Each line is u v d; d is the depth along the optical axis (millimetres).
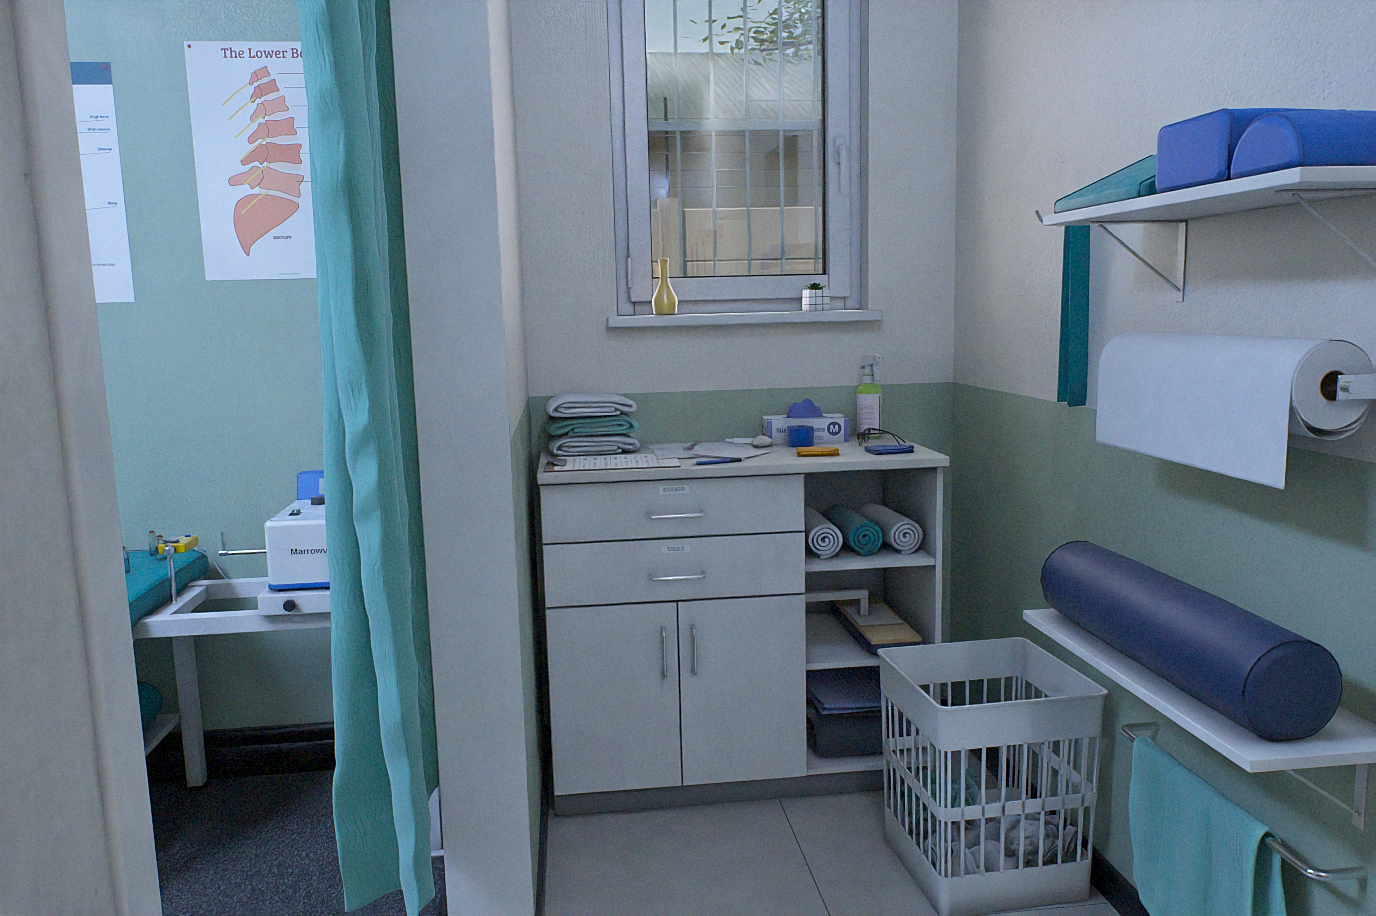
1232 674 1378
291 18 2603
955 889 2103
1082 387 2175
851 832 2466
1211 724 1438
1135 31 1943
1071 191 2212
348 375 1434
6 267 203
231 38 2594
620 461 2512
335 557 1550
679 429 2868
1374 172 1230
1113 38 2021
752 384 2873
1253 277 1640
